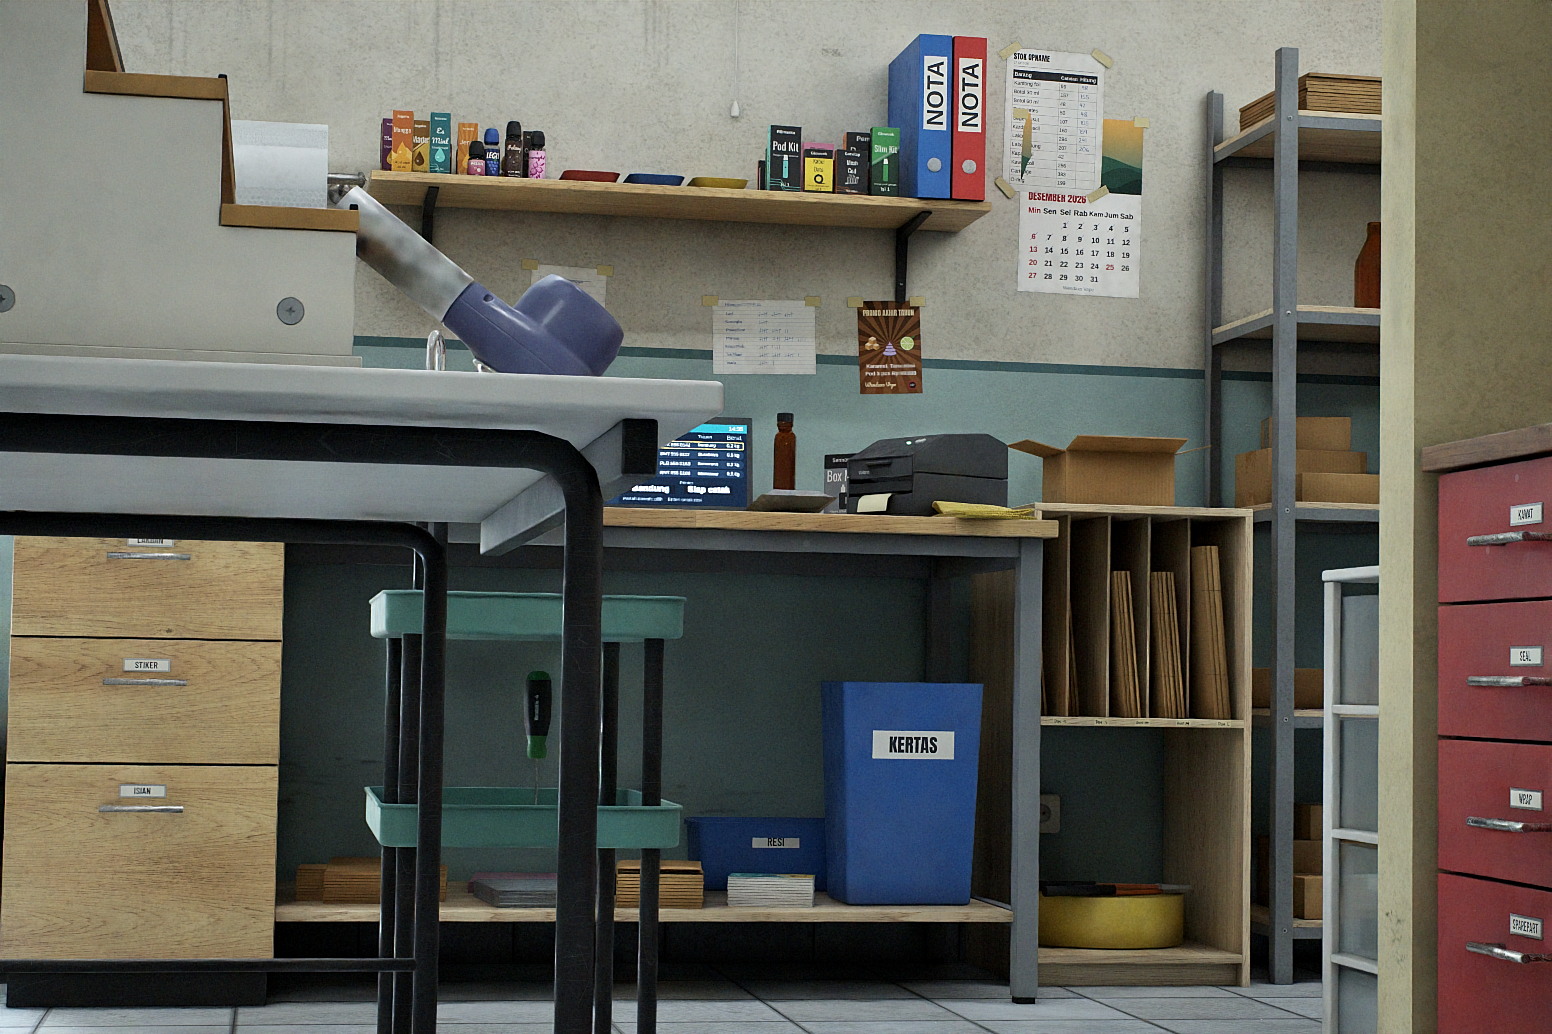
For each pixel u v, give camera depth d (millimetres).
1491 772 3003
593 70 5359
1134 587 5201
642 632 2860
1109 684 5161
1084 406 5510
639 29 5380
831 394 5414
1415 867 3175
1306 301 5611
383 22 5287
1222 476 5557
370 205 1687
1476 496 3059
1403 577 3222
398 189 5105
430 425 1528
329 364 1486
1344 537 5599
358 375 1399
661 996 4714
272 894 4447
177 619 4442
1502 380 3228
